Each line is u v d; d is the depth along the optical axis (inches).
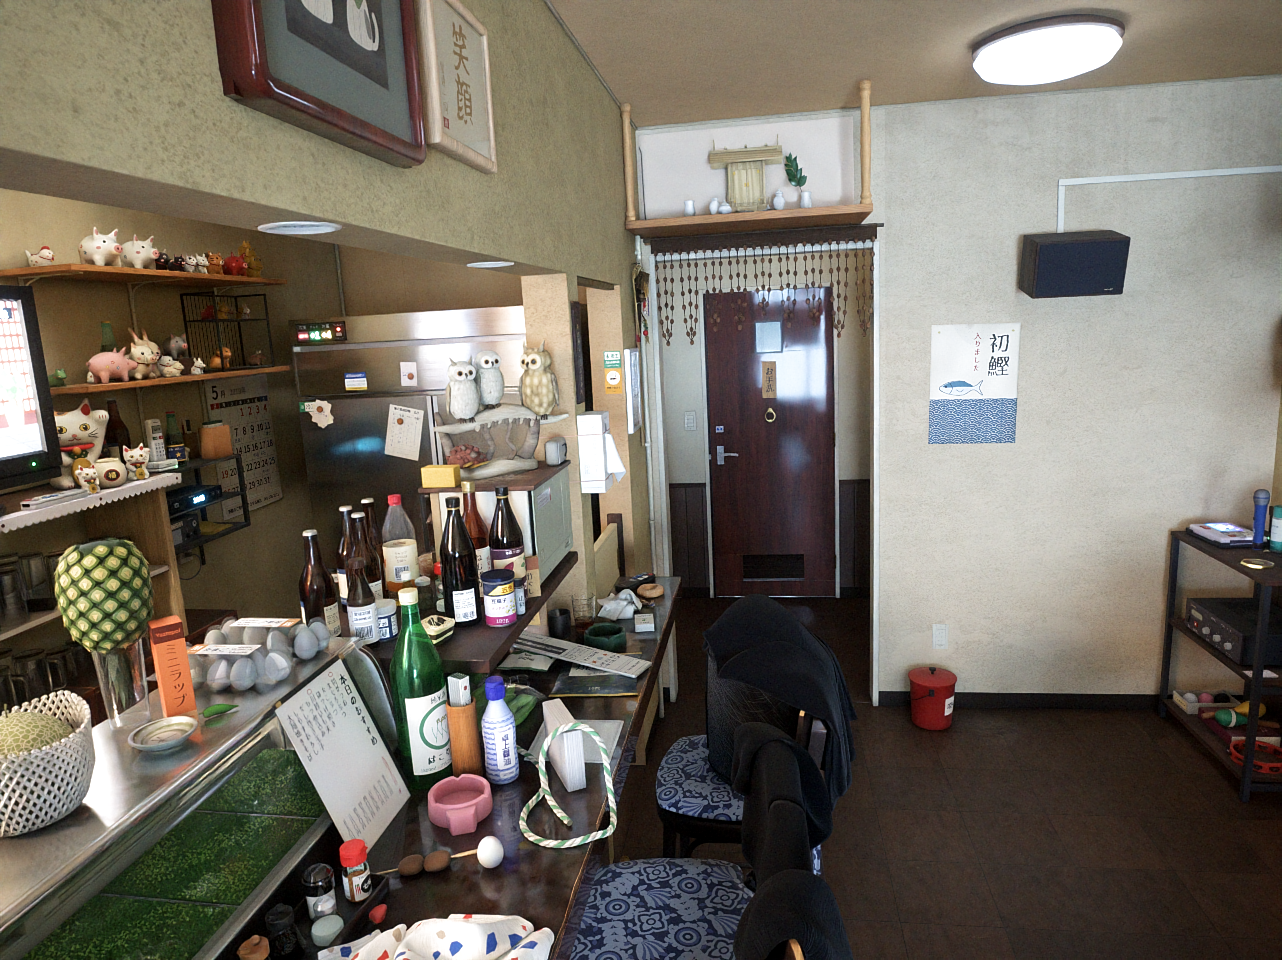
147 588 50.94
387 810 59.24
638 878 68.60
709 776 83.75
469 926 45.02
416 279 166.16
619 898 66.29
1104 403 136.00
